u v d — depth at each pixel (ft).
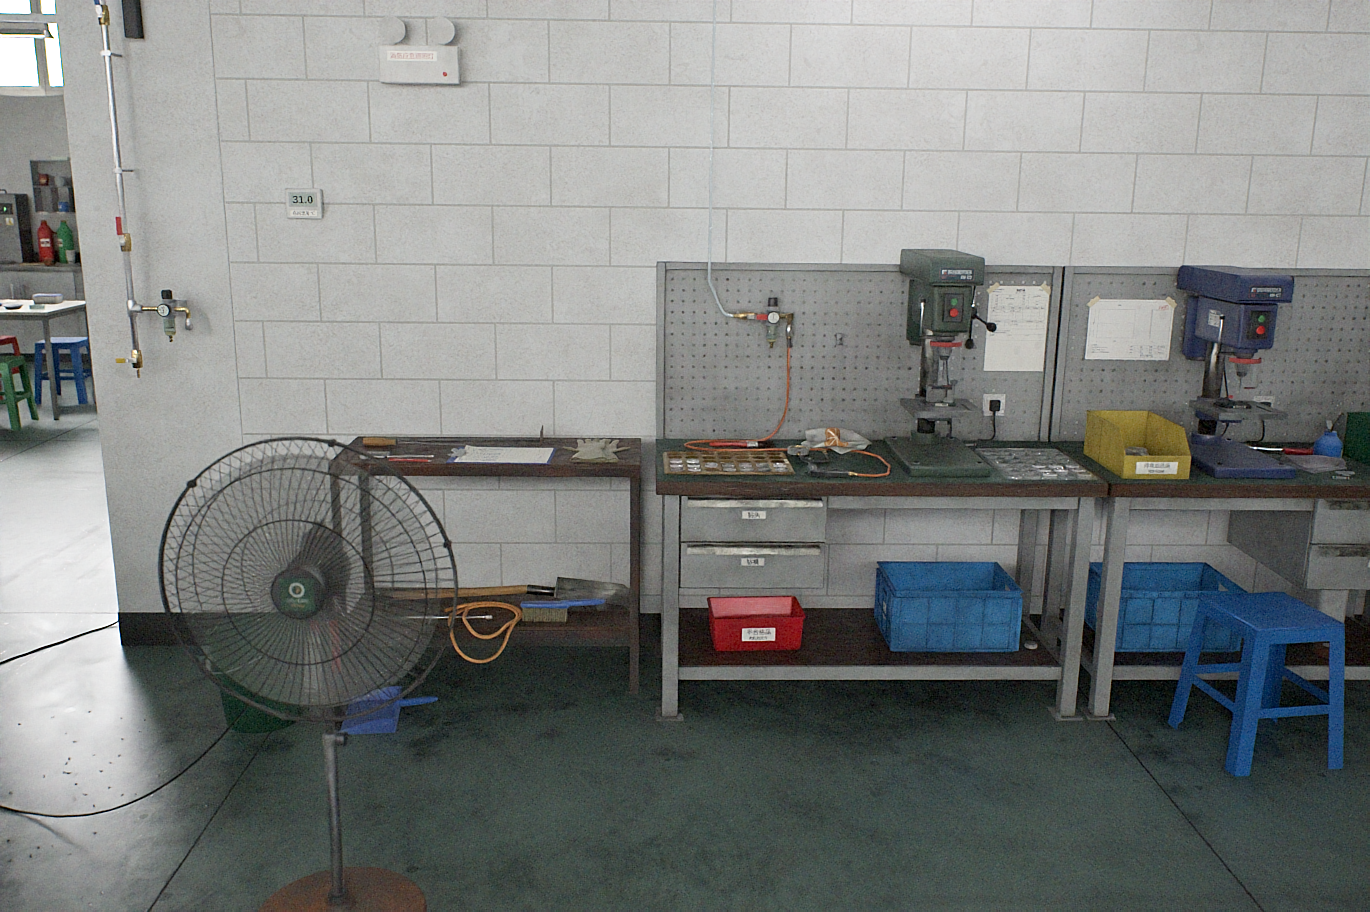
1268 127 13.357
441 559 14.281
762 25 12.952
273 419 13.824
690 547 12.114
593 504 14.173
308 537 8.026
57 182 34.816
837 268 13.457
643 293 13.600
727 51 13.005
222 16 12.778
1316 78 13.246
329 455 13.943
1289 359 13.878
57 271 34.096
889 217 13.475
